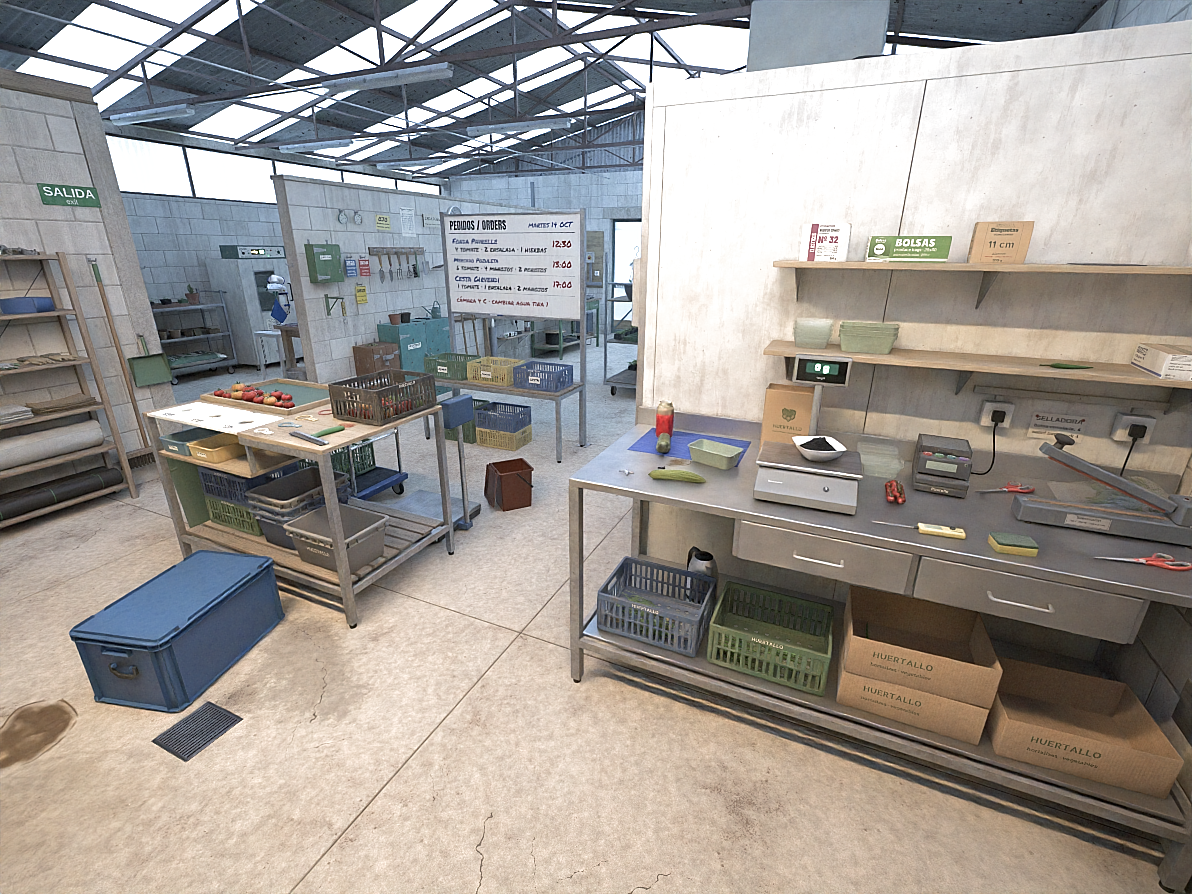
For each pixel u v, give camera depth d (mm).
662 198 2180
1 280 3212
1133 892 1494
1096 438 1833
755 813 1696
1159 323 1681
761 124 1961
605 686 2185
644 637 2069
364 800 1728
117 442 3638
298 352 8140
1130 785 1519
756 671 1907
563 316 4542
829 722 1766
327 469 2240
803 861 1564
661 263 2260
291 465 2960
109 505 3679
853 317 2026
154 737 1945
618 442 2255
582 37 3501
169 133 6860
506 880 1512
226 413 2680
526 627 2522
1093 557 1429
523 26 6156
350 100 7156
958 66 1694
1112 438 1815
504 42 6403
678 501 1751
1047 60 1609
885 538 1518
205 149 7315
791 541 1635
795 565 1653
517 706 2087
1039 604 1407
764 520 1648
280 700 2107
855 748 1920
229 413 2681
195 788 1763
